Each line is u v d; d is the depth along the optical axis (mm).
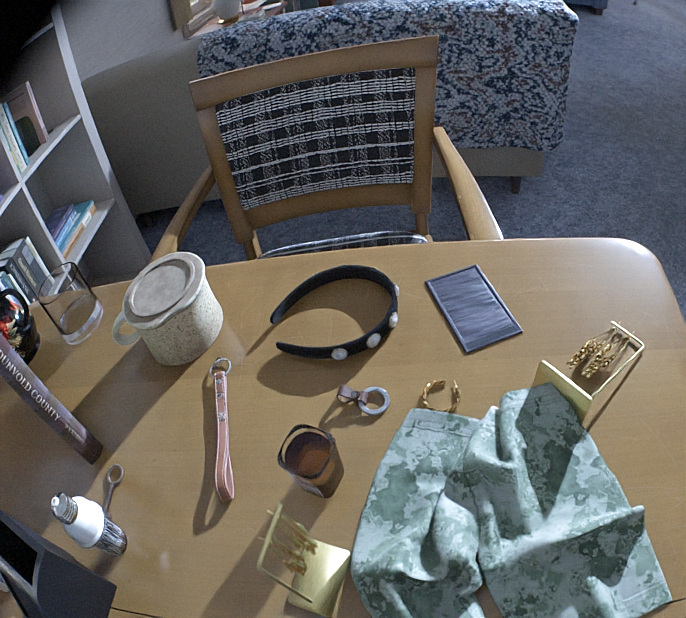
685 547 438
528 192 1927
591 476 478
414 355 555
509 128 1598
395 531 442
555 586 416
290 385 529
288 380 532
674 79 2788
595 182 1990
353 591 411
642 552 434
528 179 1979
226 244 1750
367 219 1816
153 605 379
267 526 439
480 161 1726
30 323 515
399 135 955
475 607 397
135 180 1568
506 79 1439
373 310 590
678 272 1707
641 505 439
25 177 833
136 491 445
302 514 449
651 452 495
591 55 2912
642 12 3869
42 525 403
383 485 467
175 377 529
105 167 1226
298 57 825
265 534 435
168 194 1662
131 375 529
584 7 3755
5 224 899
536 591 415
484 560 415
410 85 893
